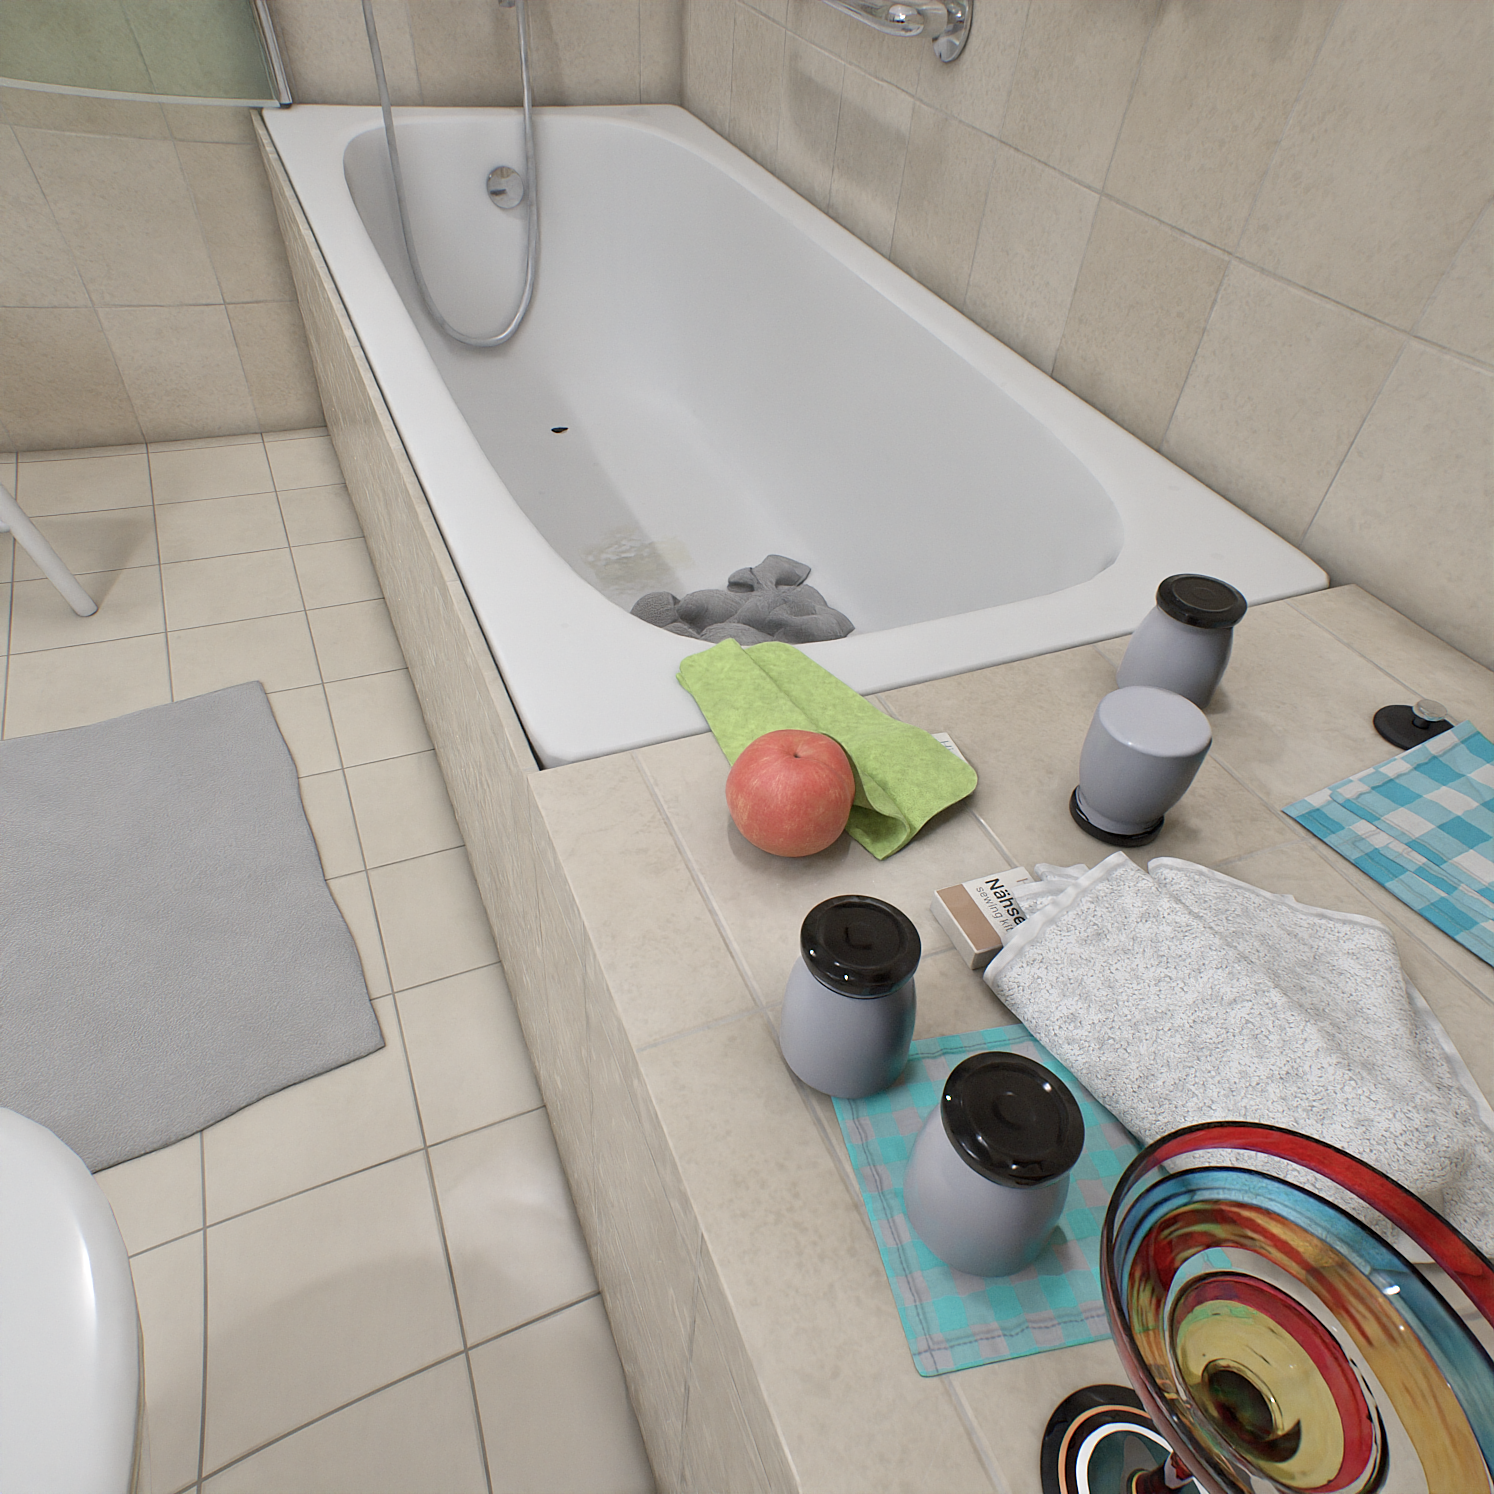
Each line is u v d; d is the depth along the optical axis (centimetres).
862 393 156.6
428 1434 95.4
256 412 219.1
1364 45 91.7
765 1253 52.2
